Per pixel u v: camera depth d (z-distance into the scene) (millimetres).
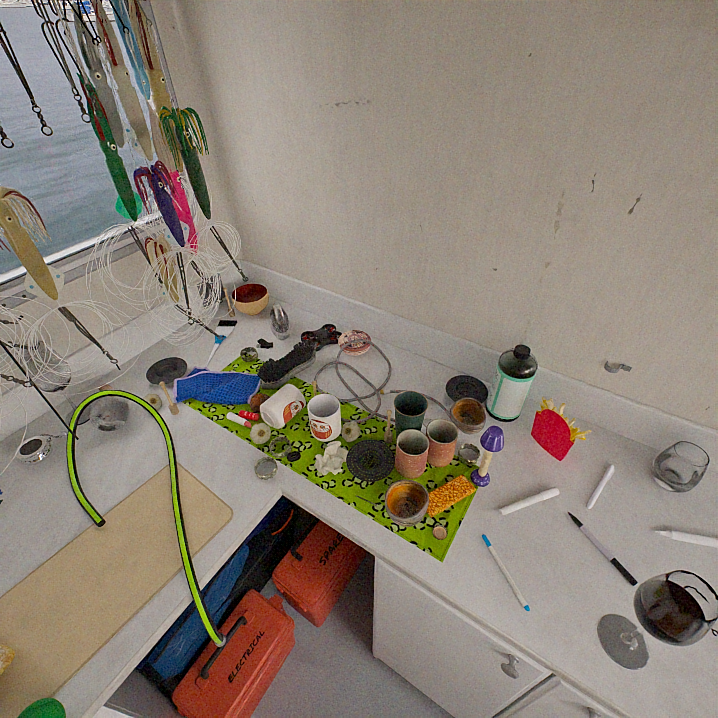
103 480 906
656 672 639
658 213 701
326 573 1327
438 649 907
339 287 1247
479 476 879
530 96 707
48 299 978
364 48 812
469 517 831
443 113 800
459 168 844
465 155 822
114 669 651
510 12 658
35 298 954
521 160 772
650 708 607
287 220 1206
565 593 724
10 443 985
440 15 712
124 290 1131
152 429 1011
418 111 824
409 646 1020
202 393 1074
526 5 642
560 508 843
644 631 680
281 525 1482
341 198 1052
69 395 1091
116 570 760
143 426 1018
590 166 717
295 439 981
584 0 604
